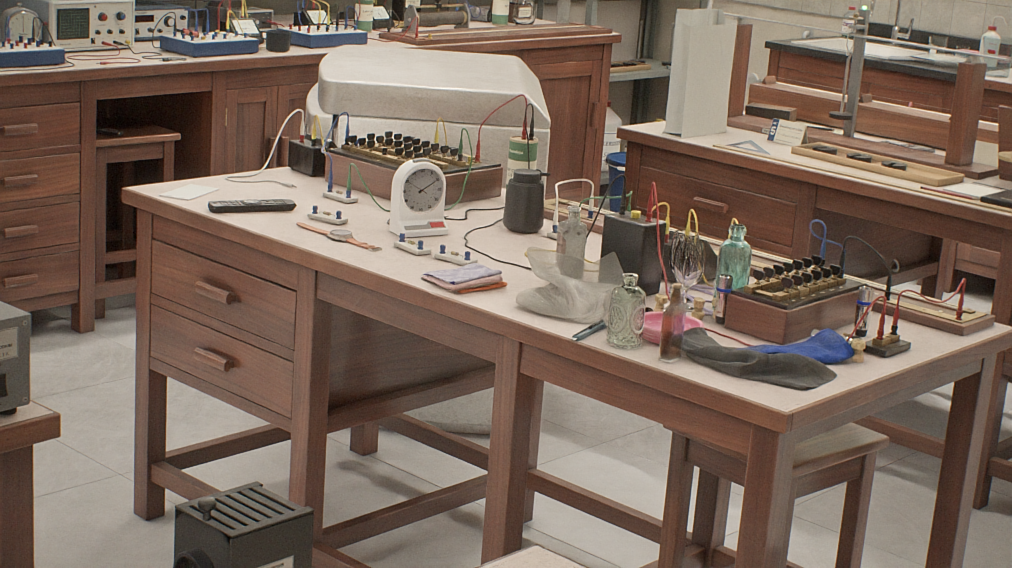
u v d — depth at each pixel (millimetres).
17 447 2111
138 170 5842
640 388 2836
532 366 3003
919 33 7120
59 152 5048
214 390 3675
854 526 3297
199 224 3577
